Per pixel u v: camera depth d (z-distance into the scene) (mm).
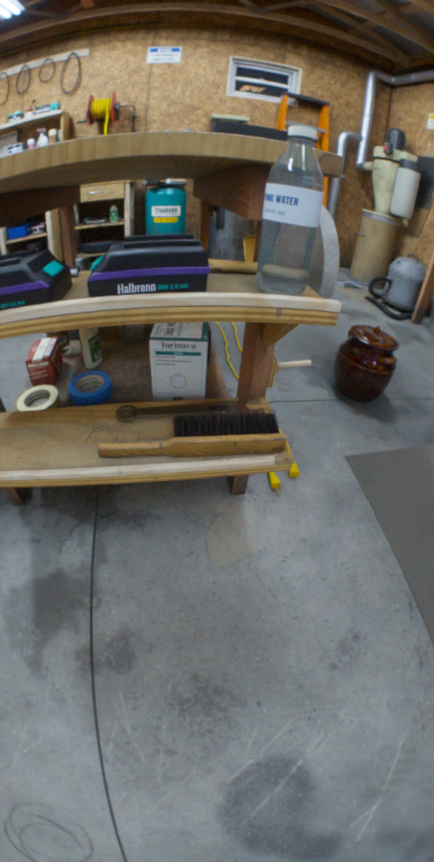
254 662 547
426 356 1682
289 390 1251
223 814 279
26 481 439
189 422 521
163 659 538
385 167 1897
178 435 500
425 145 1645
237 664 542
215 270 399
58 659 496
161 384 729
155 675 509
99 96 1537
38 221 2291
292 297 318
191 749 395
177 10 882
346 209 2701
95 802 262
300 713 460
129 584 655
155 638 570
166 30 1082
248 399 614
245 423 519
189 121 1912
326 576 703
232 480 844
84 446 501
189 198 2482
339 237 2934
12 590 587
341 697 482
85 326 296
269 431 535
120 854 157
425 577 688
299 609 640
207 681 511
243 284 373
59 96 1413
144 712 446
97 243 2294
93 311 287
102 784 302
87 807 247
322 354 1508
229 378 1278
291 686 507
